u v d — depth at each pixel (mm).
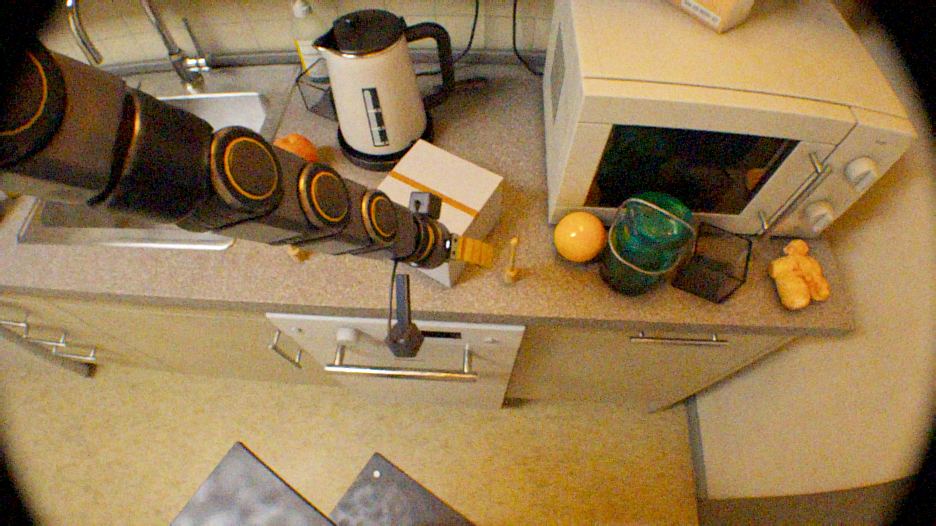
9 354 1290
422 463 1373
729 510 1102
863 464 684
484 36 860
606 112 486
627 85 472
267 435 1418
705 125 488
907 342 616
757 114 465
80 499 1302
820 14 560
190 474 1356
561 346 867
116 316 897
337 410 1455
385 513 1293
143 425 1431
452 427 1423
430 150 651
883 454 638
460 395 1186
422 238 363
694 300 640
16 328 1101
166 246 702
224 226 227
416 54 891
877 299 694
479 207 601
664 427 1405
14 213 758
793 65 493
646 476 1336
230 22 843
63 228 729
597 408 1442
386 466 1358
